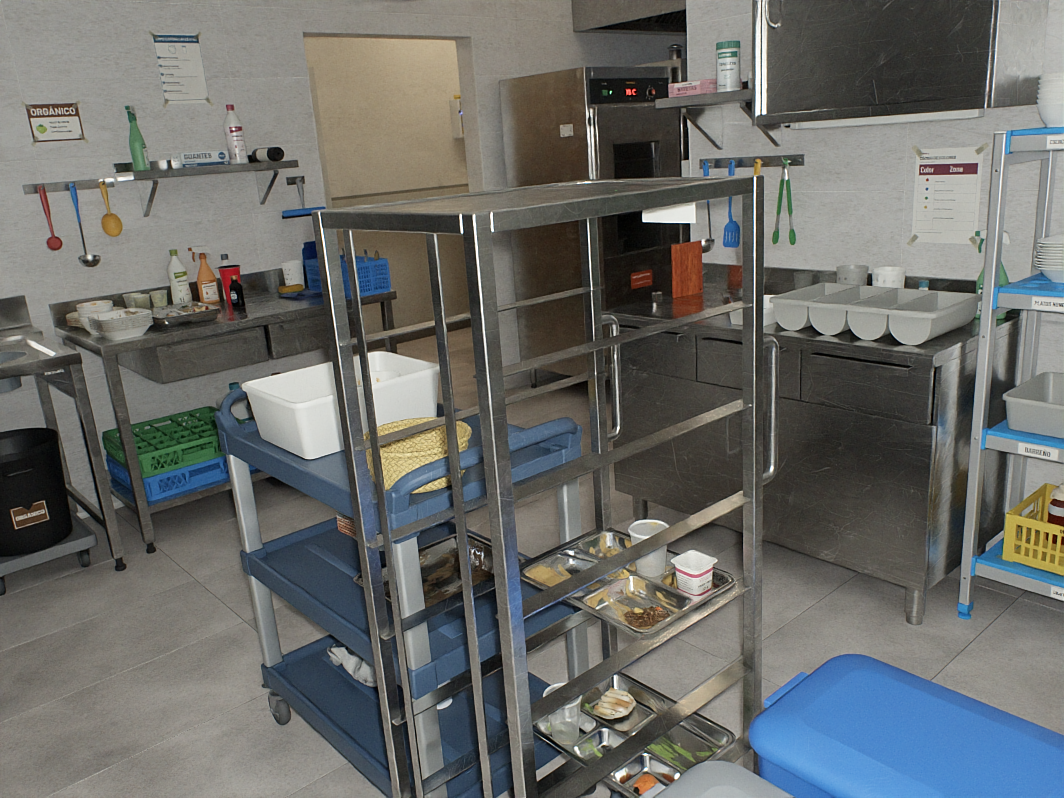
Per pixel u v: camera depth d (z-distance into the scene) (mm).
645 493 3330
